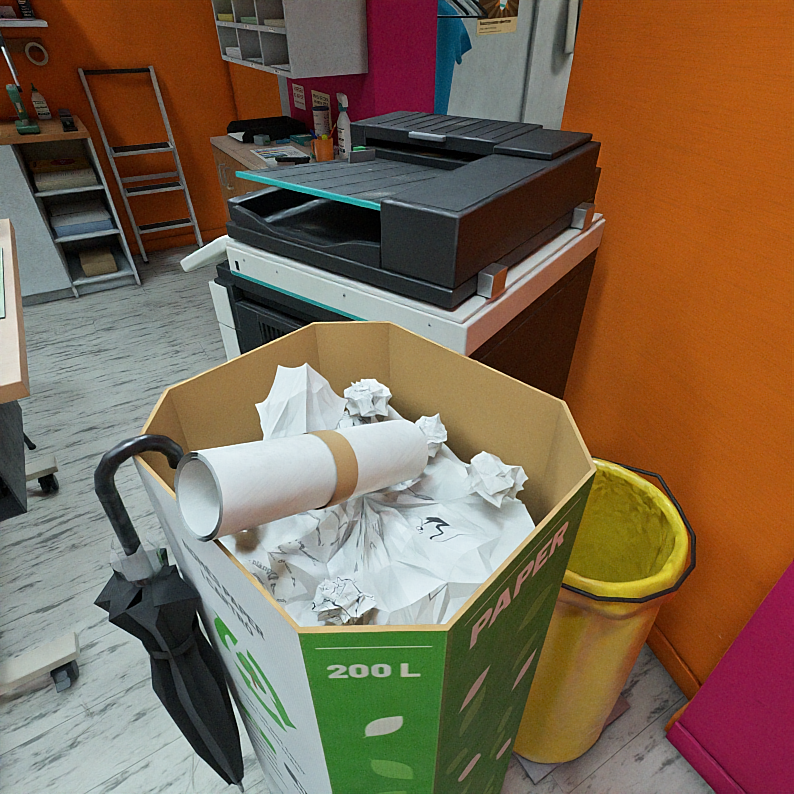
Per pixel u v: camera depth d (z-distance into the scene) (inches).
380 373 34.86
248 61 93.94
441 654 17.43
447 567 24.39
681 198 43.68
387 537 26.40
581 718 44.90
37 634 61.43
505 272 34.60
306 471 20.48
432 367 31.51
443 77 116.03
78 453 85.69
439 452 31.58
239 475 18.31
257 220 40.20
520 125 46.73
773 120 35.84
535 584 22.76
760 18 35.60
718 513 46.39
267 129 105.68
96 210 132.17
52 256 123.25
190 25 133.52
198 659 30.87
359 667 17.90
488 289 34.07
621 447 57.05
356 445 23.06
